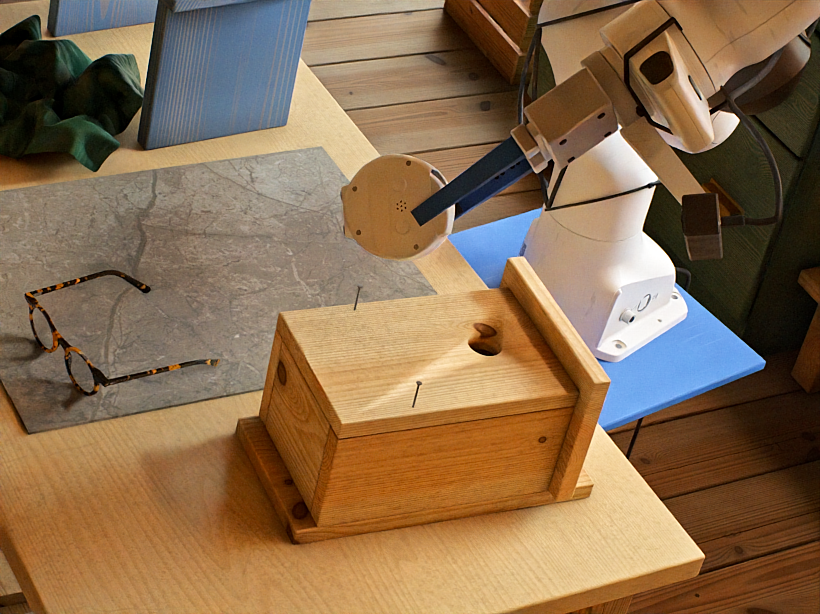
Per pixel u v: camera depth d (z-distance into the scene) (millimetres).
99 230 2085
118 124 2226
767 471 3055
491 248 2397
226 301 2034
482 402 1772
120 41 2383
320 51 3752
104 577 1714
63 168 2162
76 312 1975
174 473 1830
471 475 1824
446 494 1827
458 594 1781
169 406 1897
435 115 3655
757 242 3117
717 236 1464
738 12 1490
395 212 1537
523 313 1884
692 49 1500
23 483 1782
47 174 2148
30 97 2222
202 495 1815
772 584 2859
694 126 1470
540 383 1808
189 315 2005
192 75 2185
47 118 2145
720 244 1506
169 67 2160
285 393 1820
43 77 2238
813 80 2945
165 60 2151
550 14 2140
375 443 1746
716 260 3213
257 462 1845
